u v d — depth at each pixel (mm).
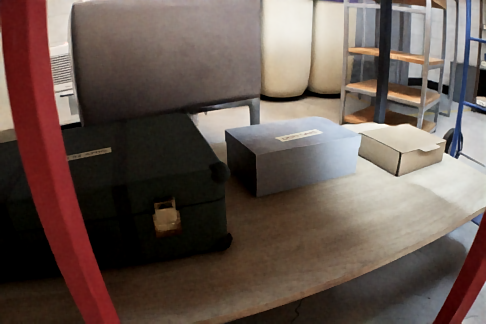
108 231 481
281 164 728
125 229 488
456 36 1892
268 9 2031
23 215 421
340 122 1843
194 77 1104
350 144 788
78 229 237
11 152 600
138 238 503
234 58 1156
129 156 553
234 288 485
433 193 722
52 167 201
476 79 2279
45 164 197
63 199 216
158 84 1046
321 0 2111
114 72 952
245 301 460
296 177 760
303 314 685
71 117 1954
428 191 732
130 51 953
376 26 1874
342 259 535
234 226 637
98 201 456
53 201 210
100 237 480
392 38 3106
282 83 2273
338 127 849
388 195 725
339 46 2299
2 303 408
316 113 2146
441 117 2160
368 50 1612
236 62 1167
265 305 459
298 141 755
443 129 1891
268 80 2276
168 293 474
